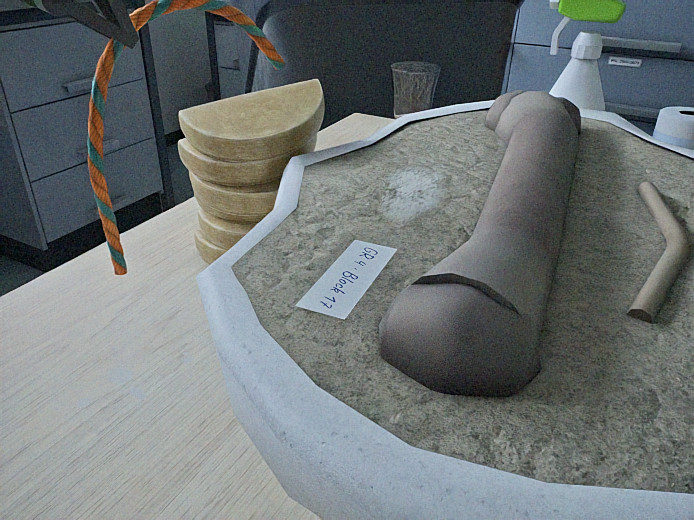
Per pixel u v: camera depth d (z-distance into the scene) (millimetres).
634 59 1936
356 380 272
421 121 625
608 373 278
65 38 1883
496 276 285
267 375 269
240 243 379
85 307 538
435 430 247
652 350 294
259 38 514
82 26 1925
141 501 361
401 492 218
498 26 1247
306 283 345
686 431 247
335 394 264
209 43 2714
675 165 521
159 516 352
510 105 586
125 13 423
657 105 1964
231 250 370
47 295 554
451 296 273
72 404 432
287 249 378
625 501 214
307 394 260
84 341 495
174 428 413
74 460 388
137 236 659
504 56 1295
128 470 381
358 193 456
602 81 2013
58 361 473
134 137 2237
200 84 3349
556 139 478
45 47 1832
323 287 336
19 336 500
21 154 1860
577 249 386
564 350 293
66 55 1901
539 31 2040
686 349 296
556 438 242
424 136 580
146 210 2438
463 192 465
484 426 249
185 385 451
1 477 375
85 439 403
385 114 1268
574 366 283
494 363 260
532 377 274
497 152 546
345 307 319
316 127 537
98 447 397
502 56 1289
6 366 467
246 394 270
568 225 418
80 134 2024
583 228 414
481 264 293
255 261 364
